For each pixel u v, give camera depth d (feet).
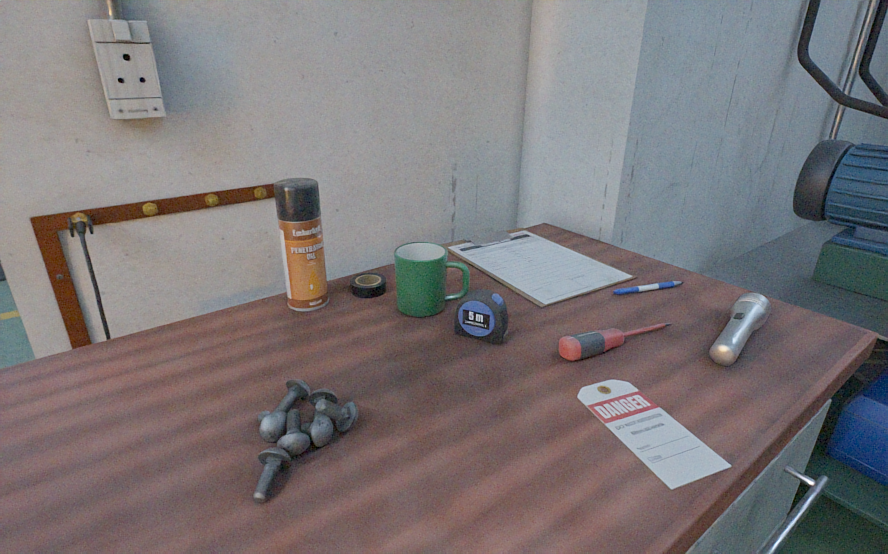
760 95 4.073
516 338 2.206
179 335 2.228
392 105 3.071
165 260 2.553
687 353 2.095
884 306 3.536
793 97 4.491
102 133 2.226
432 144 3.348
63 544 1.262
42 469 1.494
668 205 3.716
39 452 1.559
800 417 1.756
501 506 1.373
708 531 1.635
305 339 2.197
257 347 2.135
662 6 2.922
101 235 2.346
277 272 2.953
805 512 1.879
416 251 2.509
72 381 1.906
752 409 1.758
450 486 1.437
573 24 3.256
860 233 3.772
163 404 1.779
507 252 3.172
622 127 3.128
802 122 4.809
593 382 1.905
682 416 1.723
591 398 1.808
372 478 1.464
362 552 1.243
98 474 1.477
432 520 1.331
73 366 2.000
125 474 1.477
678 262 4.122
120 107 2.124
